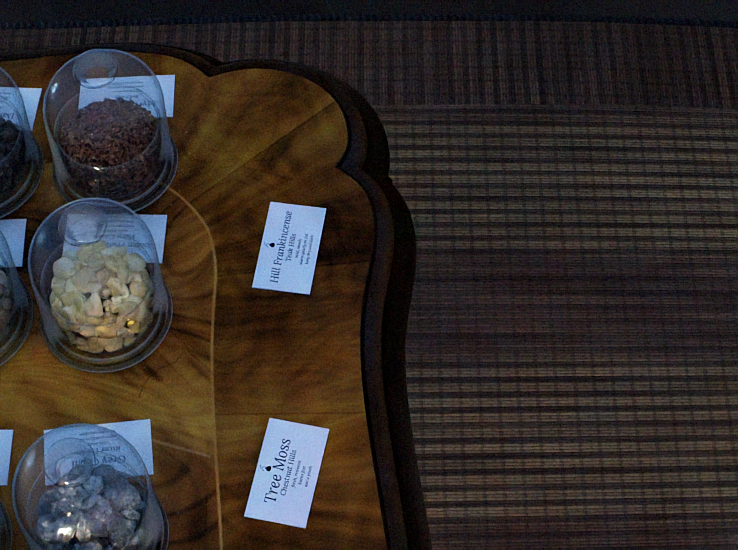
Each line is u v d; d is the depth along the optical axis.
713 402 1.995
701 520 1.923
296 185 1.174
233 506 1.057
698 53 2.246
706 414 1.987
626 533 1.907
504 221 2.088
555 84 2.197
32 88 1.195
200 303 1.123
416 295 2.028
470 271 2.050
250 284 1.133
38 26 2.177
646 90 2.207
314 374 1.105
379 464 1.082
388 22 2.224
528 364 1.997
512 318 2.024
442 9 2.249
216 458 1.071
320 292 1.135
